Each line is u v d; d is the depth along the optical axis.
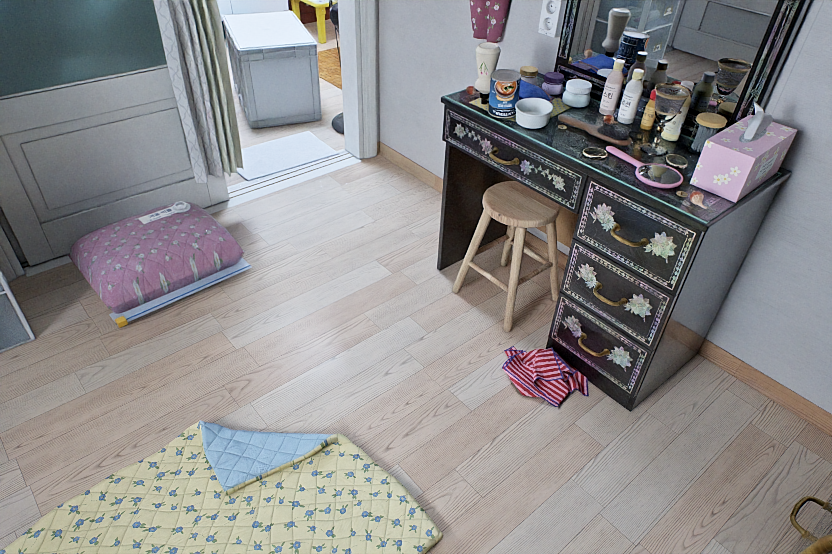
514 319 2.130
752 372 1.916
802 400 1.825
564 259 2.354
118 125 2.193
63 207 2.220
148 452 1.654
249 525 1.489
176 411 1.763
